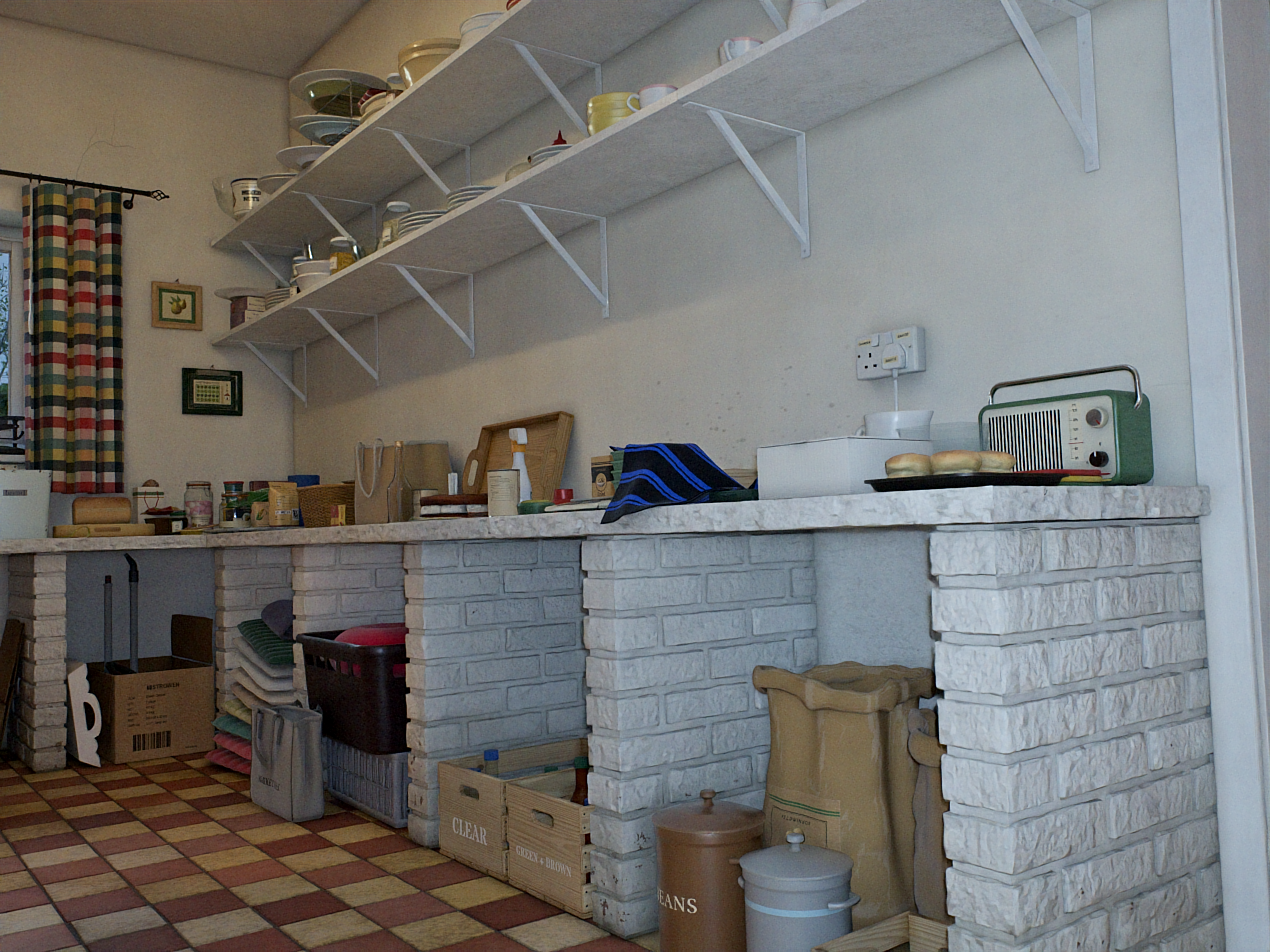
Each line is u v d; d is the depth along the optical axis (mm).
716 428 2600
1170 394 1736
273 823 2912
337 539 2997
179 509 4364
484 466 3401
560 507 2210
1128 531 1562
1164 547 1619
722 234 2591
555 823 2191
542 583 2849
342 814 2986
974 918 1396
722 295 2589
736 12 2561
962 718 1416
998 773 1371
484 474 3397
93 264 4291
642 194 2781
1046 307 1912
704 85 2116
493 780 2395
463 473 3361
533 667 2817
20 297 4479
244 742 3613
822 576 2323
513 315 3353
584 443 3040
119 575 4399
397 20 4040
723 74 2072
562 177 2630
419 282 3656
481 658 2740
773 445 1704
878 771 1922
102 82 4486
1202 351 1681
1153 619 1602
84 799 3260
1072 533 1475
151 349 4530
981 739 1391
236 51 4650
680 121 2295
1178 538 1640
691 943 1864
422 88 3119
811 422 2355
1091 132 1844
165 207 4601
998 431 1824
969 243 2040
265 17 4359
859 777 1920
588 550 2087
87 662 4309
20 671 3907
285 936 2071
